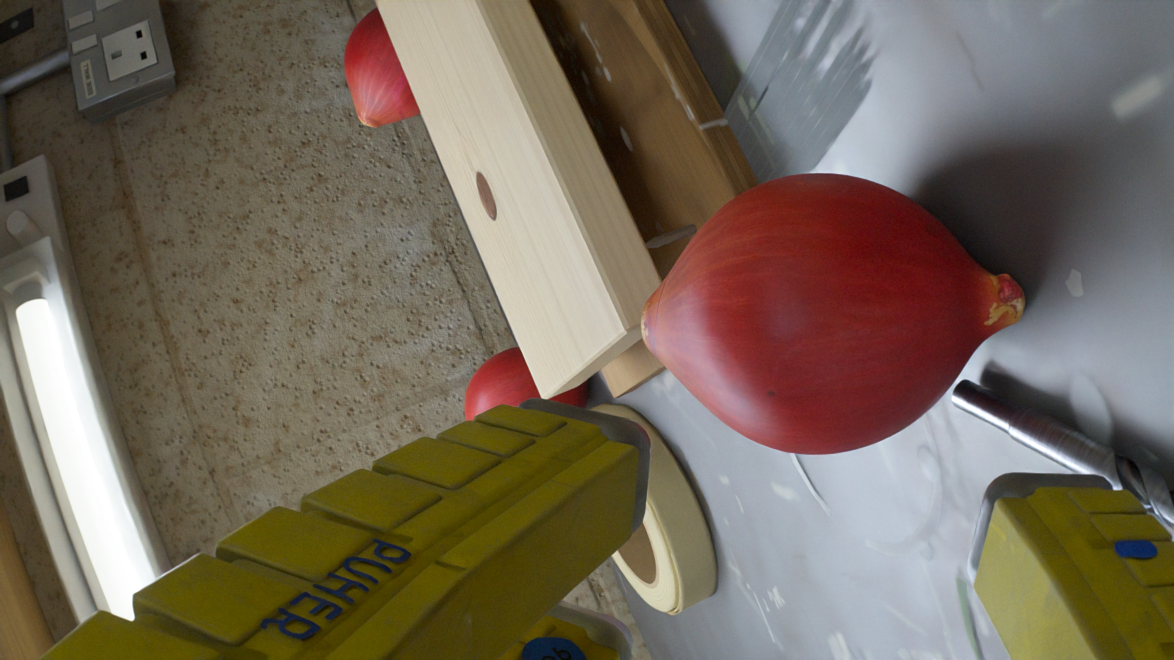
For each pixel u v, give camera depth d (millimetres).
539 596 90
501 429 106
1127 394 174
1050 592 76
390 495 87
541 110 310
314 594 69
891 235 188
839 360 187
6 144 586
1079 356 186
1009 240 197
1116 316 171
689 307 207
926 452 256
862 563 315
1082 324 182
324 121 677
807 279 187
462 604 75
